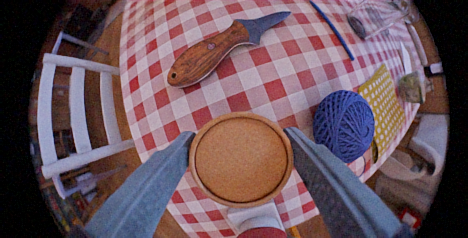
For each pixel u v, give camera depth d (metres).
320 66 0.159
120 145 0.339
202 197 0.173
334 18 0.152
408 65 0.134
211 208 0.174
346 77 0.158
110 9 0.883
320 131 0.126
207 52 0.137
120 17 0.892
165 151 0.063
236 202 0.081
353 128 0.092
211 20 0.160
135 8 0.160
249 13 0.158
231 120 0.078
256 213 0.152
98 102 0.954
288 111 0.164
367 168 0.164
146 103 0.169
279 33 0.158
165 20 0.161
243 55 0.162
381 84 0.149
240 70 0.163
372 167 0.163
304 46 0.158
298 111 0.164
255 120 0.078
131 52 0.166
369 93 0.152
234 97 0.165
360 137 0.089
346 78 0.158
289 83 0.162
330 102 0.115
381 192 0.773
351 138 0.094
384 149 0.140
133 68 0.167
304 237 0.963
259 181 0.080
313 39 0.157
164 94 0.167
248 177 0.080
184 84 0.146
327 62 0.158
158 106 0.168
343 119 0.099
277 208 0.171
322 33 0.155
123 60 0.167
